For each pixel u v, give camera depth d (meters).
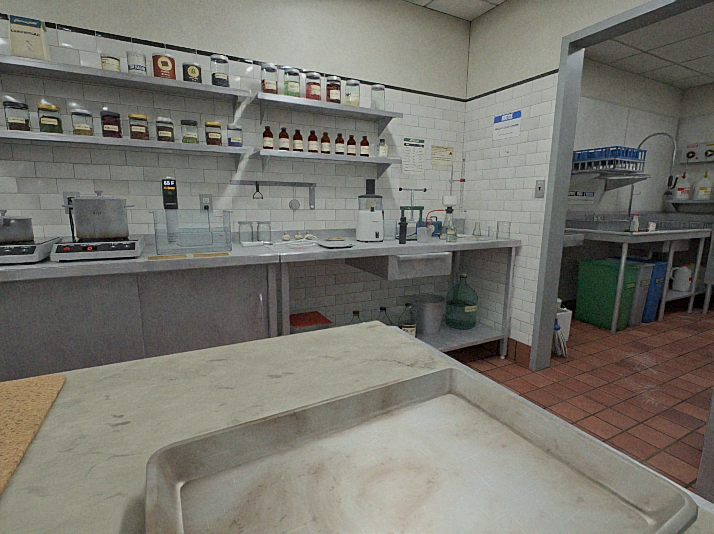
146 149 1.975
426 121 2.780
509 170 2.598
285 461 0.310
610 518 0.257
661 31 2.947
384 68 2.552
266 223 2.174
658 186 4.492
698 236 3.615
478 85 2.799
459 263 3.119
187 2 1.957
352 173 2.564
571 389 2.274
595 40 2.116
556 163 2.276
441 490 0.281
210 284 1.677
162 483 0.263
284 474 0.295
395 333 0.619
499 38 2.598
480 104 2.791
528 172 2.463
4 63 1.568
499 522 0.253
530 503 0.270
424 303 2.562
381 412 0.380
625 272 3.187
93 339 1.480
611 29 1.981
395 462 0.310
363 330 0.631
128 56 1.750
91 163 1.876
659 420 1.955
